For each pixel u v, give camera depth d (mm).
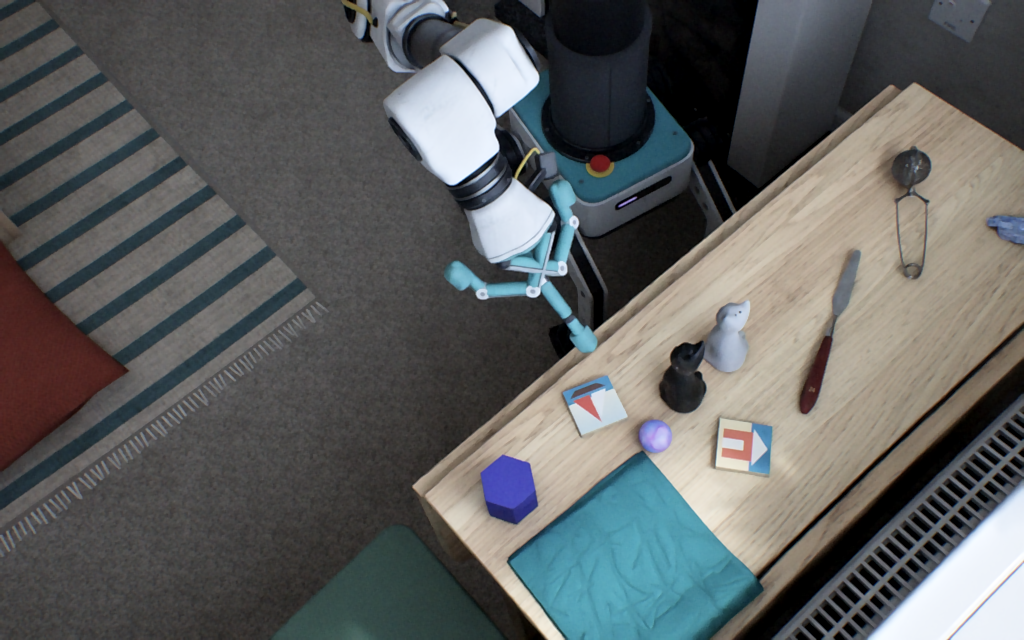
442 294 2112
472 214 952
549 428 1162
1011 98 1796
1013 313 1186
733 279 1235
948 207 1258
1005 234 1225
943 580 857
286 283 2151
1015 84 1771
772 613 1234
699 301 1224
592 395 1167
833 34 1842
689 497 1112
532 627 1588
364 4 1173
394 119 904
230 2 2548
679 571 1072
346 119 2350
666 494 1110
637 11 1515
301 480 1944
